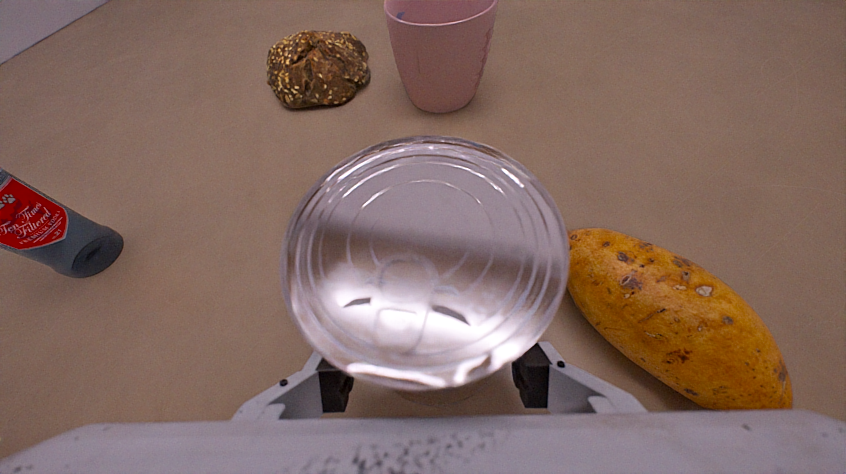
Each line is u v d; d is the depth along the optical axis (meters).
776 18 0.312
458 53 0.224
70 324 0.196
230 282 0.202
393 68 0.327
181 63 0.378
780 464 0.058
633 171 0.222
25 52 0.441
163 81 0.358
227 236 0.223
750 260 0.178
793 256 0.177
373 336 0.068
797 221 0.189
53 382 0.177
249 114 0.305
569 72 0.294
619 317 0.136
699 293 0.124
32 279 0.218
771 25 0.306
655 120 0.248
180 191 0.254
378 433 0.069
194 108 0.320
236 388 0.166
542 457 0.062
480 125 0.264
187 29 0.433
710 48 0.295
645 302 0.129
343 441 0.068
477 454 0.063
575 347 0.161
